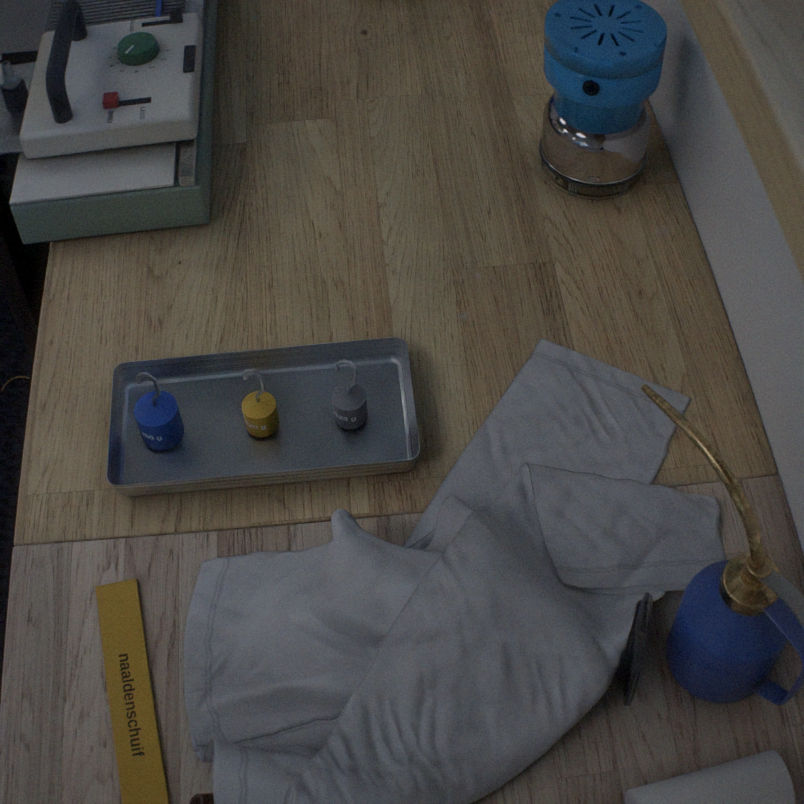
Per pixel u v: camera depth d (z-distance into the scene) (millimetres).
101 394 969
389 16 1278
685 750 766
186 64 1073
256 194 1108
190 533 886
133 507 901
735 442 918
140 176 1045
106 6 1221
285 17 1285
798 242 256
